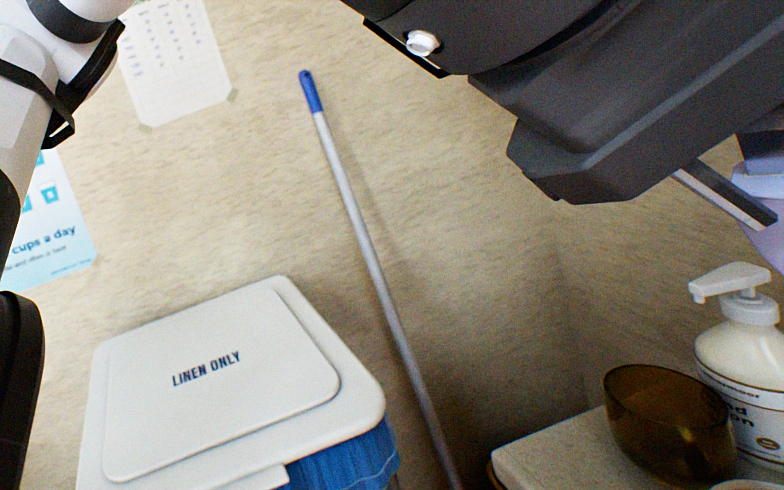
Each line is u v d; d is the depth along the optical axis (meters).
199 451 0.568
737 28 0.136
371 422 0.533
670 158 0.154
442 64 0.173
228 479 0.524
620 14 0.136
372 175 0.974
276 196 0.959
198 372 0.709
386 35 0.189
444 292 1.035
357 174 0.970
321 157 0.956
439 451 0.897
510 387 1.093
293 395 0.597
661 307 0.859
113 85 0.890
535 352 1.085
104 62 0.355
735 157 0.670
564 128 0.161
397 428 1.079
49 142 0.373
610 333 0.990
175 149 0.922
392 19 0.163
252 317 0.802
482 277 1.039
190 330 0.831
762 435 0.374
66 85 0.346
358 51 0.929
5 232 0.208
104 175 0.916
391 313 0.897
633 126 0.154
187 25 0.885
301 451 0.528
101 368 0.827
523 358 1.084
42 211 0.913
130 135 0.909
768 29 0.133
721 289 0.365
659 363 0.903
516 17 0.137
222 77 0.908
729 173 0.684
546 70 0.154
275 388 0.620
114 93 0.893
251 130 0.932
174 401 0.665
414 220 1.000
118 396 0.721
